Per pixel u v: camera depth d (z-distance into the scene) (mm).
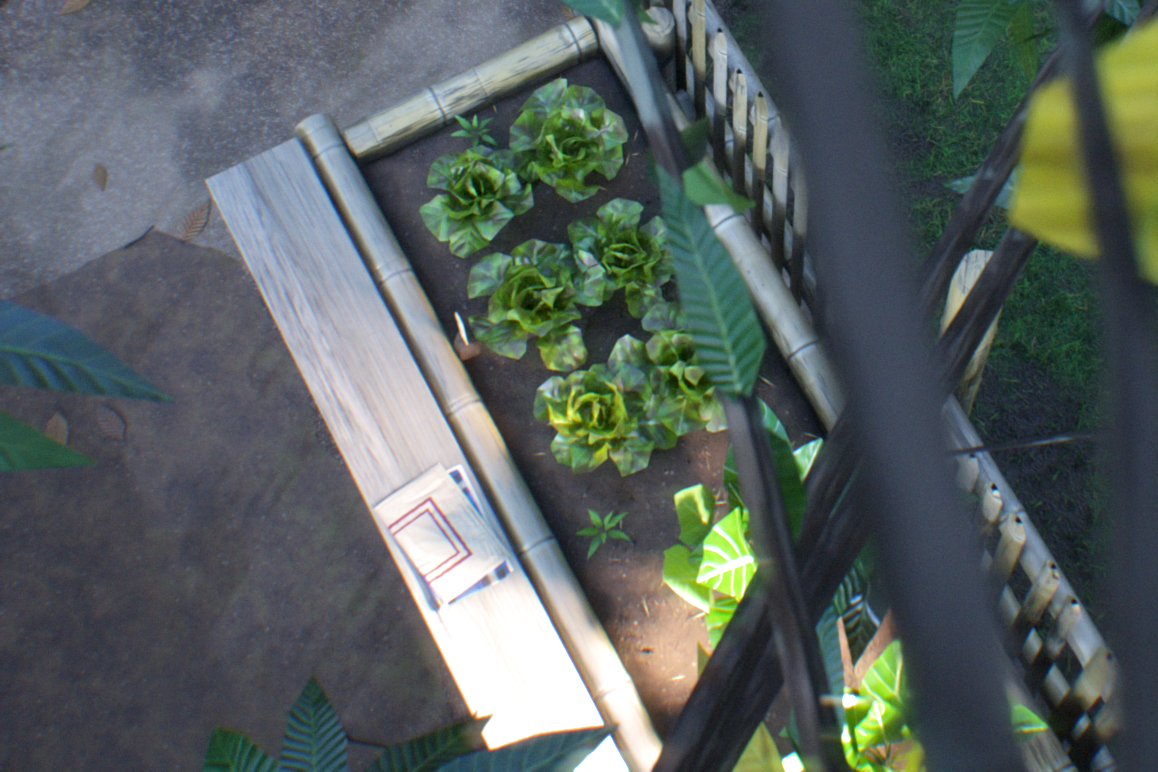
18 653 5142
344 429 4625
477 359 4739
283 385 5411
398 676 5139
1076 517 5318
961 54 2633
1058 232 613
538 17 5816
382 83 5732
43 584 5207
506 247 4829
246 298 5497
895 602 205
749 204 1244
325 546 5255
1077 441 5392
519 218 4857
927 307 221
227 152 5648
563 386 4630
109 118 5679
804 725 1260
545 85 4951
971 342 2394
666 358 4684
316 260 4771
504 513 4574
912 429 214
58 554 5235
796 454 4417
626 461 4599
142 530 5261
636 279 4740
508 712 4403
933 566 208
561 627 4487
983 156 5685
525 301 4706
